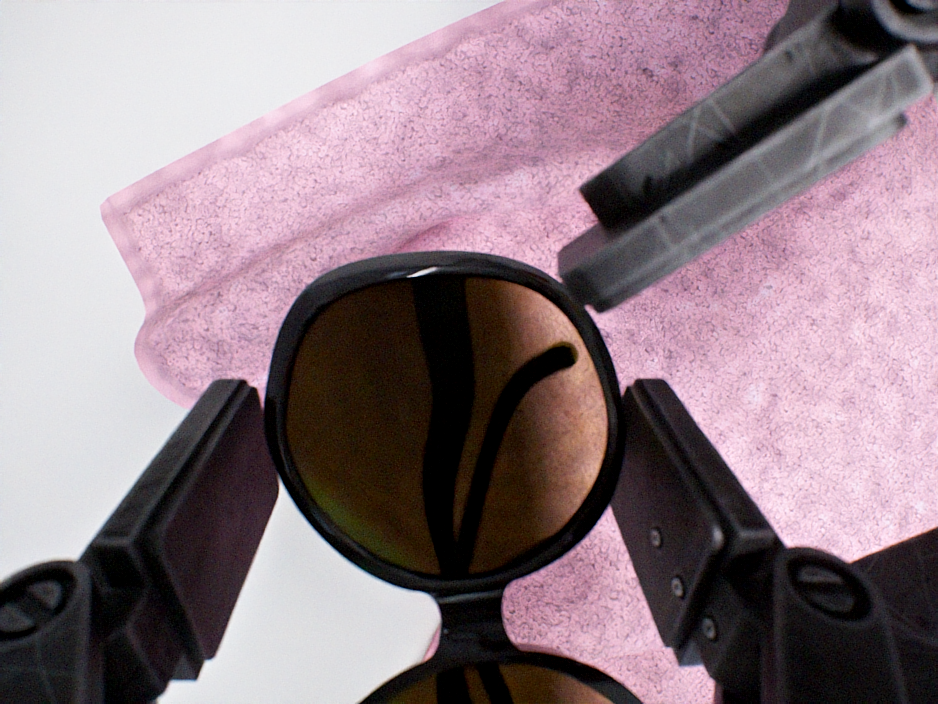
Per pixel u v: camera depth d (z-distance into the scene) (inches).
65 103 7.02
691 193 1.99
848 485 7.70
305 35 7.10
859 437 7.65
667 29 7.15
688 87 7.18
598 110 7.14
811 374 7.56
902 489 7.74
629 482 3.68
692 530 2.73
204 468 2.82
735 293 7.43
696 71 7.20
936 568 3.21
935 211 7.44
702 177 2.09
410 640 7.73
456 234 7.10
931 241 7.51
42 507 7.36
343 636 7.68
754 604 2.40
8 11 6.90
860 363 7.58
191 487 2.68
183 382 6.24
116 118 7.06
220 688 7.65
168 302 6.88
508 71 7.09
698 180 2.09
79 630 1.98
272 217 7.06
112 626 2.21
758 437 7.58
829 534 7.73
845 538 7.75
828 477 7.67
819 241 7.42
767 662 2.07
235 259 6.95
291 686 7.70
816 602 2.22
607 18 7.10
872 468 7.70
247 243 7.02
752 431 7.57
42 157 7.05
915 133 7.15
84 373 7.27
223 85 7.10
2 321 7.17
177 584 2.52
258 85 7.12
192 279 6.98
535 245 7.26
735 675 2.54
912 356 7.61
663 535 3.09
